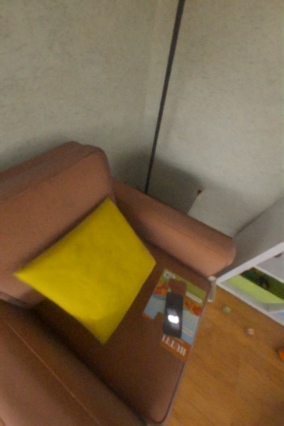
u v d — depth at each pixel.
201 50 0.701
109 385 0.493
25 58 0.424
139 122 1.033
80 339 0.537
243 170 0.920
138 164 1.336
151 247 0.785
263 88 0.673
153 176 1.330
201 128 0.900
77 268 0.430
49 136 0.583
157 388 0.482
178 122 0.947
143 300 0.628
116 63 0.666
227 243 0.634
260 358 0.898
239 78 0.692
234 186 1.009
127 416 0.415
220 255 0.612
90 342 0.530
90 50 0.553
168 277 0.686
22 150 0.530
